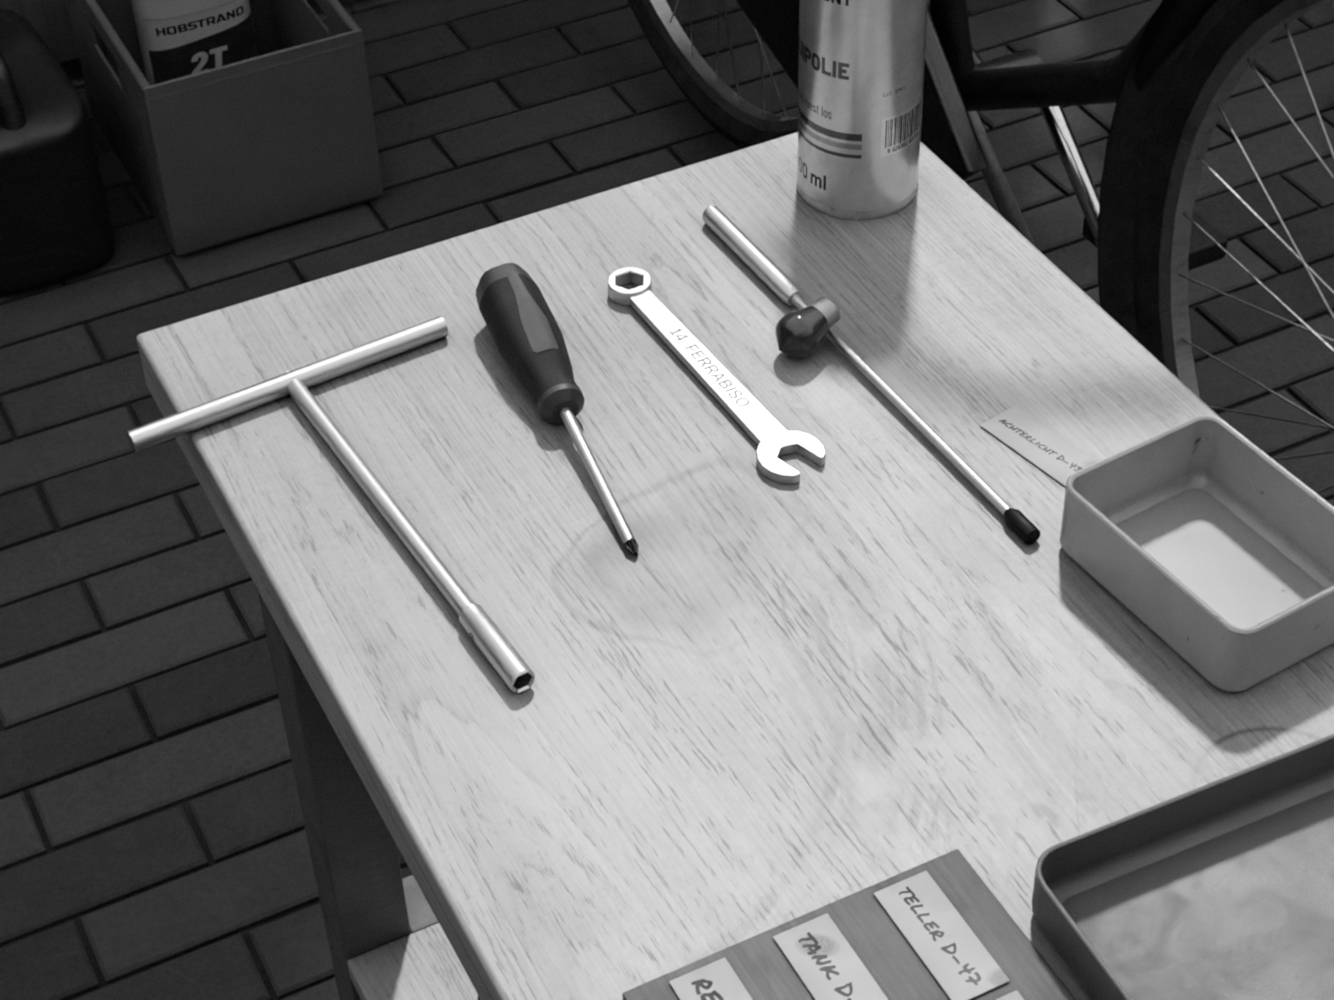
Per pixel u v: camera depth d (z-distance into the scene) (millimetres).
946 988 878
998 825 946
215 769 1811
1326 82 2502
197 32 2378
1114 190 1780
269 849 1748
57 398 2158
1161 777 962
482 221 2351
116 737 1837
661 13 2490
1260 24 1553
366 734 992
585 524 1087
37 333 2234
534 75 2554
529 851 942
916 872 921
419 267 1242
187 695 1870
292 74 2241
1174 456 1077
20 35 2302
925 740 981
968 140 1865
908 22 1191
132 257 2321
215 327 1207
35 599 1958
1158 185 1717
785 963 890
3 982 1664
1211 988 881
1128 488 1072
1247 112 2463
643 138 2456
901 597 1045
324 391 1166
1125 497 1075
